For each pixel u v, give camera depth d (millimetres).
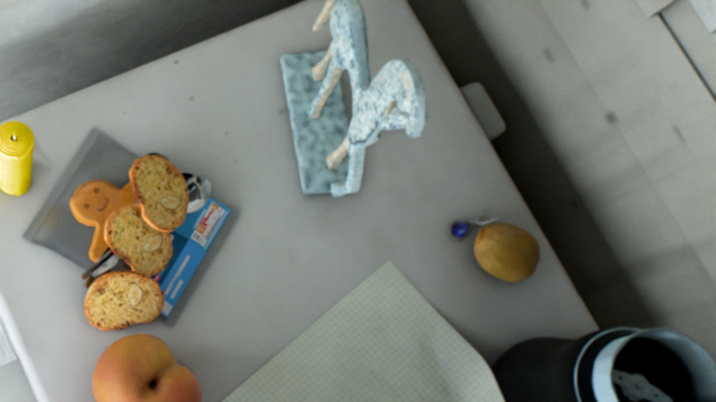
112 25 1099
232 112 975
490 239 901
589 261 1021
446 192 952
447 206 948
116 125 972
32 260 938
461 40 1081
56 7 995
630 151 908
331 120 962
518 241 895
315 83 971
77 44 1109
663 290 930
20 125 845
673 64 822
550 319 919
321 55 979
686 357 755
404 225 944
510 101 1045
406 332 917
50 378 909
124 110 976
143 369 839
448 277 930
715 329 891
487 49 1049
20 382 920
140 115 975
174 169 924
